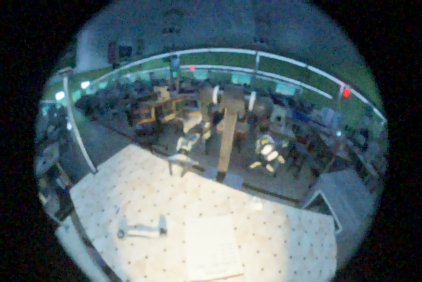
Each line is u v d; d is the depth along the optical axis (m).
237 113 0.619
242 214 0.522
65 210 0.539
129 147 0.899
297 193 1.436
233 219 0.499
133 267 0.239
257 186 1.566
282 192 1.468
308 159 2.148
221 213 0.525
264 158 0.391
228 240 0.406
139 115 3.680
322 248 0.281
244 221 0.490
